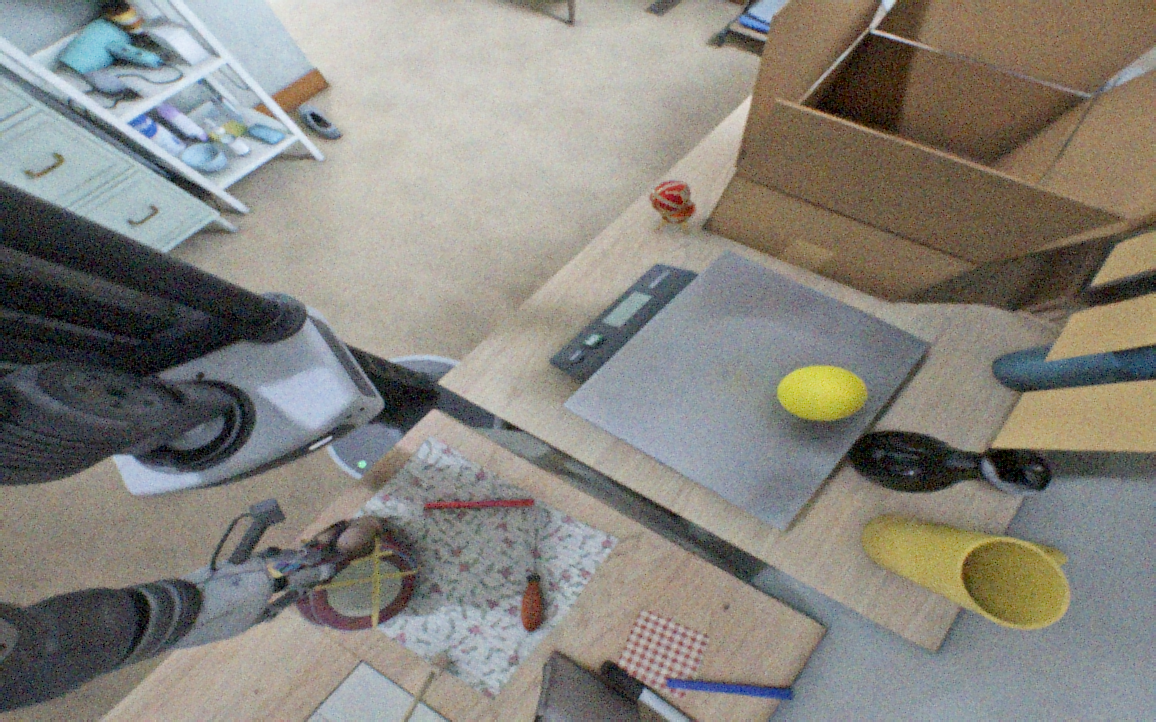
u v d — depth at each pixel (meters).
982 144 0.460
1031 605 0.265
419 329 1.338
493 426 0.996
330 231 1.462
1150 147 0.289
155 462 0.393
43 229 0.238
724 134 0.499
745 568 0.634
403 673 0.414
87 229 0.258
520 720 0.401
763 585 0.567
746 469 0.328
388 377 0.773
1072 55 0.369
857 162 0.277
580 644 0.421
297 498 1.171
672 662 0.415
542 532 0.455
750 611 0.430
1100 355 0.310
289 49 1.505
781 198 0.361
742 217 0.407
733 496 0.321
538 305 0.426
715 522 0.357
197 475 0.389
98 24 1.062
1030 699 0.264
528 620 0.406
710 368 0.355
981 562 0.308
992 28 0.377
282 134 1.409
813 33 0.299
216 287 0.350
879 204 0.309
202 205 1.304
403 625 0.427
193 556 1.124
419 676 0.413
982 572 0.305
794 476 0.326
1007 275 0.434
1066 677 0.258
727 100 1.654
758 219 0.399
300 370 0.422
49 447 0.271
